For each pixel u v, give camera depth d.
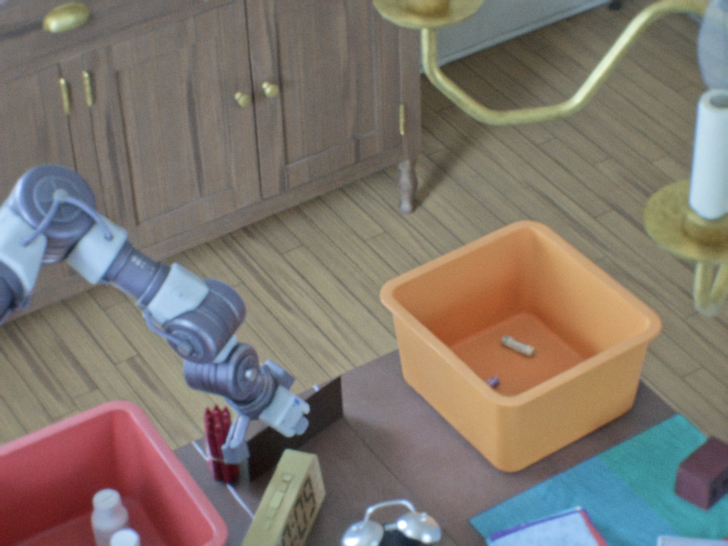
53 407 3.655
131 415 2.317
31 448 2.287
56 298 3.654
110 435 2.342
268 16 3.564
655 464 2.419
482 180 4.174
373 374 2.575
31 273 2.101
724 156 1.012
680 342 3.733
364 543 2.148
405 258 3.971
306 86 3.722
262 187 3.795
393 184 4.175
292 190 3.844
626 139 4.274
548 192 4.131
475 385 2.331
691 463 2.346
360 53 3.753
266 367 2.344
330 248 4.006
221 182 3.736
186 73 3.539
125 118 3.517
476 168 4.209
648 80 4.456
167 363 3.742
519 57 4.554
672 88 4.426
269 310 3.856
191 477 2.226
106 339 3.805
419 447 2.462
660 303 3.827
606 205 4.087
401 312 2.444
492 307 2.615
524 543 2.285
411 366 2.514
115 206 3.610
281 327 3.813
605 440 2.460
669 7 1.237
